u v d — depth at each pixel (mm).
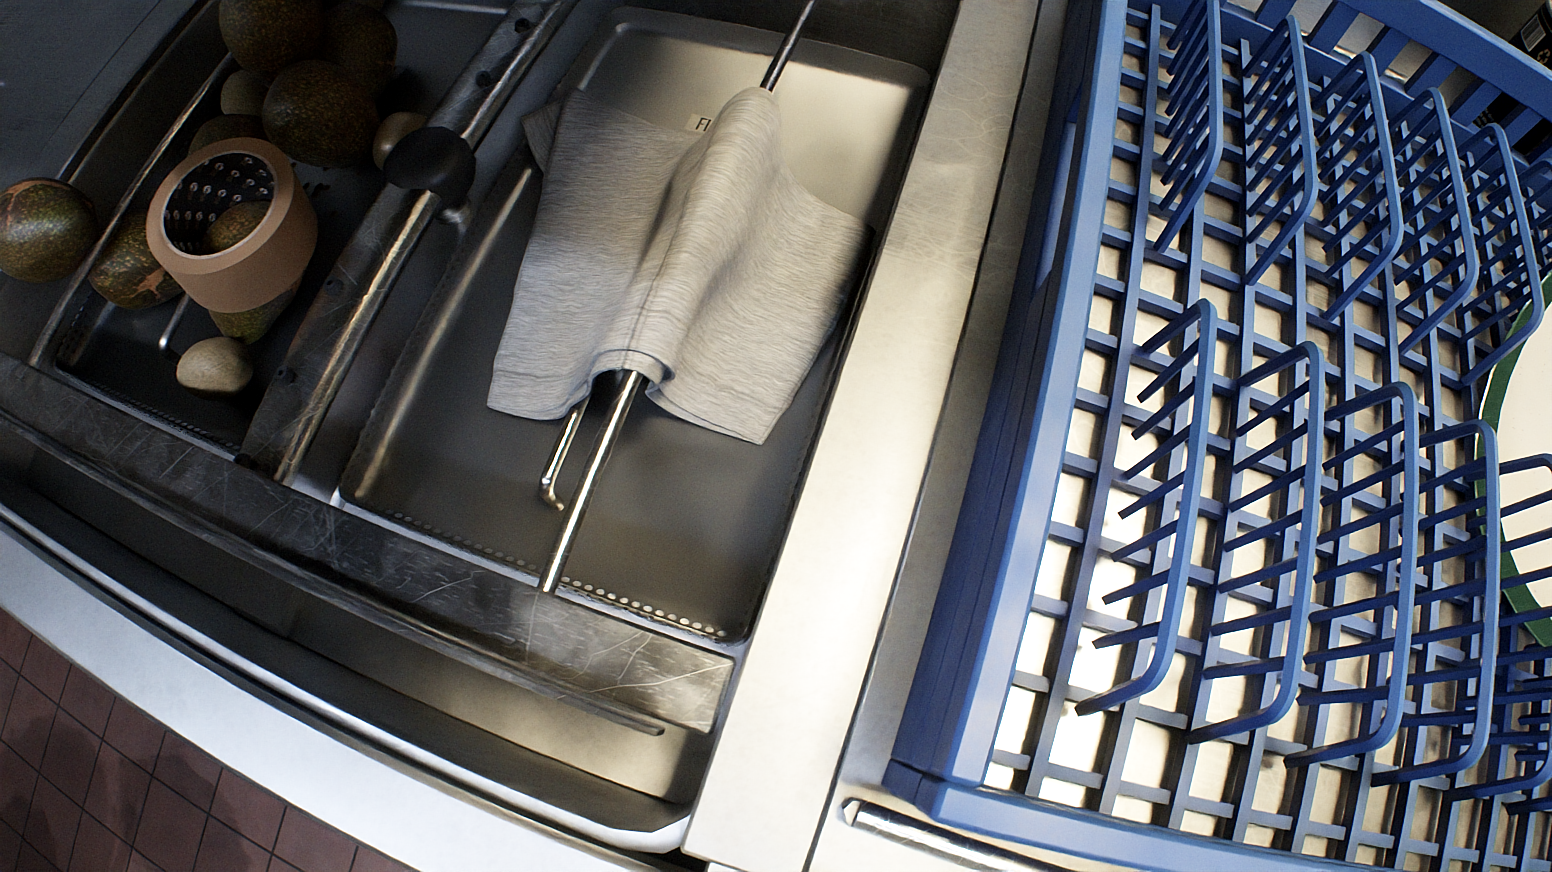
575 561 412
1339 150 353
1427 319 317
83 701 1062
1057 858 277
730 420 433
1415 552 240
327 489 414
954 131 386
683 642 302
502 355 444
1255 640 305
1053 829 190
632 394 344
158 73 434
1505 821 274
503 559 407
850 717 294
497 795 292
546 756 388
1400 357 345
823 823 281
